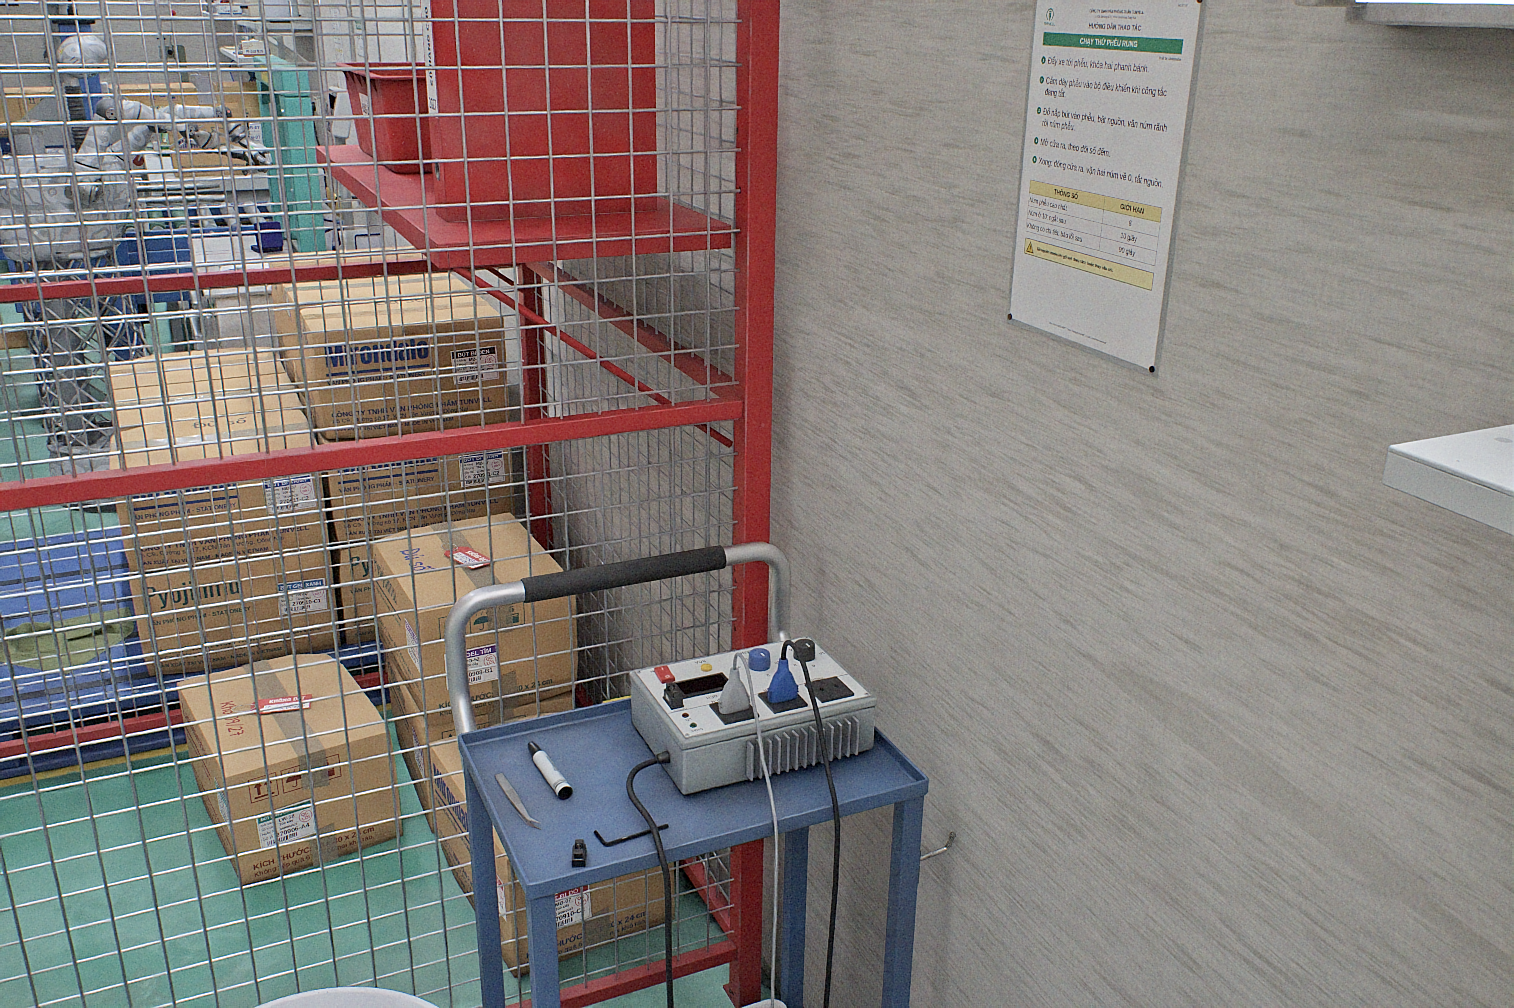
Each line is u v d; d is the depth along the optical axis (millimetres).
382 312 2864
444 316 2831
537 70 1638
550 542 2865
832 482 1699
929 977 1648
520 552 2610
